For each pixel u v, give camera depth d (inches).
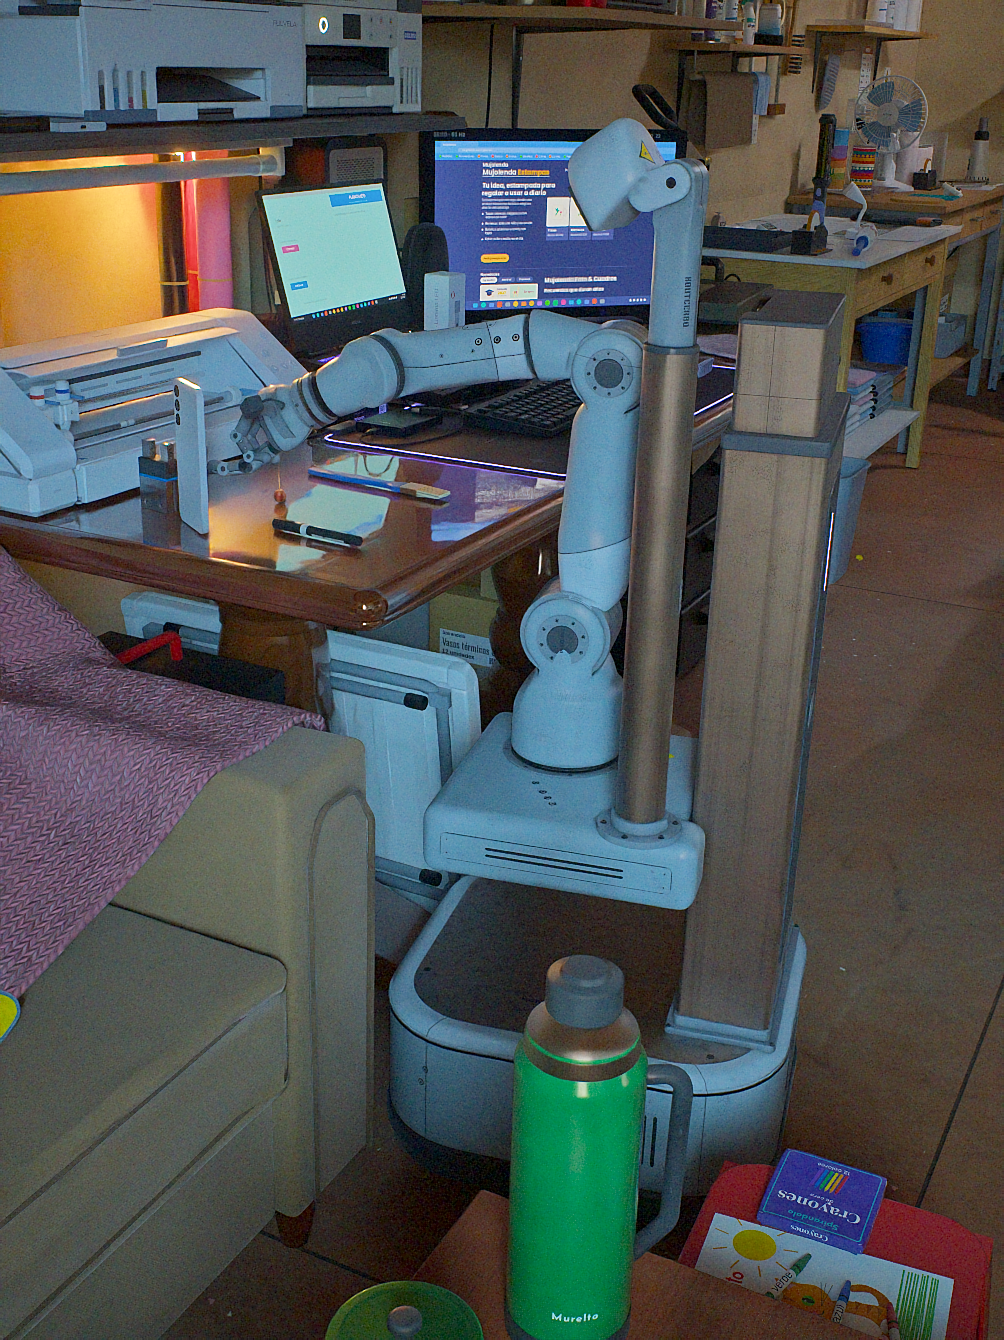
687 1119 40.96
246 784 57.74
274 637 83.00
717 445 125.26
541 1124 39.39
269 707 62.45
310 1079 62.37
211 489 74.97
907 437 213.34
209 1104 55.18
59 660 67.58
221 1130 56.53
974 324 267.54
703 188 54.18
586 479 64.49
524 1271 41.47
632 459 64.36
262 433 81.83
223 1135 56.54
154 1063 52.35
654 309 55.60
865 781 115.50
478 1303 44.16
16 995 54.40
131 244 95.11
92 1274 53.14
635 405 63.11
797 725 62.02
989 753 120.84
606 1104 38.86
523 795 66.44
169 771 58.25
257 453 68.37
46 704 62.25
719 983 67.18
